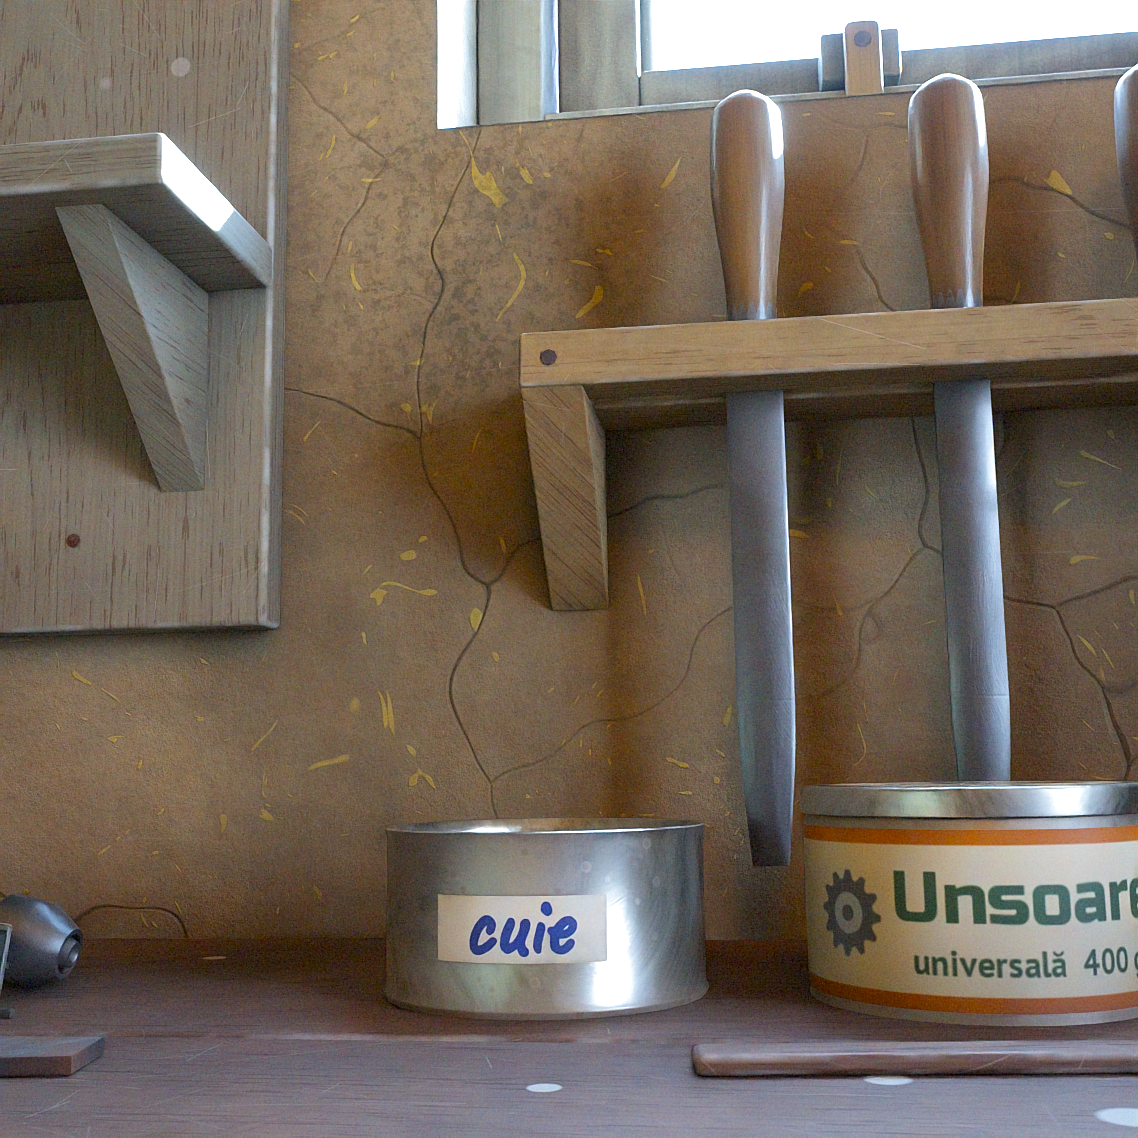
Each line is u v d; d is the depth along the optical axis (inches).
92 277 20.97
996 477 22.51
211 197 21.20
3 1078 12.17
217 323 23.91
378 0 25.29
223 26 24.72
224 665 23.86
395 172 24.75
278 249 24.28
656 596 23.00
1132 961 14.29
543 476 21.60
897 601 22.44
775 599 20.75
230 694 23.77
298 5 25.51
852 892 14.94
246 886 23.26
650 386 20.72
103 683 24.12
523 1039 13.74
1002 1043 12.09
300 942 21.49
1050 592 22.13
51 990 17.08
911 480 22.69
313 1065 12.52
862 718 22.25
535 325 23.98
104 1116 10.77
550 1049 13.08
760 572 20.84
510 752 22.96
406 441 23.99
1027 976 13.93
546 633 23.17
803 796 16.09
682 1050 12.94
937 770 21.97
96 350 24.16
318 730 23.47
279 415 24.04
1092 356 19.56
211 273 23.04
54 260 22.36
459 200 24.50
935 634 22.28
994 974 13.97
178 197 20.05
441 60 25.19
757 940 20.92
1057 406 22.24
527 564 23.38
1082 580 22.08
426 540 23.69
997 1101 10.83
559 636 23.13
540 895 14.79
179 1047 13.43
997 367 19.99
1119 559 22.05
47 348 24.29
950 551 20.50
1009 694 21.98
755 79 28.96
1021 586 22.20
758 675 20.62
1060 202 23.03
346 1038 13.97
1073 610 22.03
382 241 24.59
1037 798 14.17
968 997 14.01
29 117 25.01
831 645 22.49
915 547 22.53
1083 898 14.12
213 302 23.98
